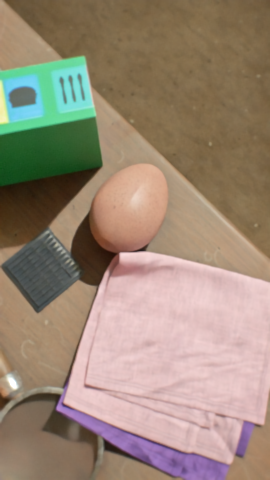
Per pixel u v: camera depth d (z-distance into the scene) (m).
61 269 0.575
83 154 0.554
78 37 1.463
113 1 1.479
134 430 0.545
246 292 0.565
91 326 0.558
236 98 1.435
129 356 0.555
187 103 1.433
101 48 1.458
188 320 0.560
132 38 1.462
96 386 0.543
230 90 1.438
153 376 0.552
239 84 1.441
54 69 0.486
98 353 0.552
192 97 1.436
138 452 0.545
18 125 0.478
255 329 0.562
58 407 0.532
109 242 0.537
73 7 1.477
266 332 0.562
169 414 0.547
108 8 1.476
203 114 1.428
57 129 0.490
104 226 0.532
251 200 1.392
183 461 0.545
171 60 1.452
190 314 0.561
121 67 1.450
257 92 1.437
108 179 0.551
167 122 1.425
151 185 0.539
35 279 0.573
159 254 0.560
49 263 0.575
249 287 0.567
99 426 0.539
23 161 0.542
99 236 0.539
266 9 1.473
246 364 0.557
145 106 1.432
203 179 1.401
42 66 0.487
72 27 1.468
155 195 0.538
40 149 0.523
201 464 0.546
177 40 1.461
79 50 1.457
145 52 1.456
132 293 0.563
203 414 0.547
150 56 1.454
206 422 0.546
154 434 0.545
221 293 0.563
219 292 0.563
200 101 1.434
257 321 0.563
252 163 1.407
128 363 0.554
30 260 0.576
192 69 1.448
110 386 0.548
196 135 1.419
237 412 0.550
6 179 0.577
